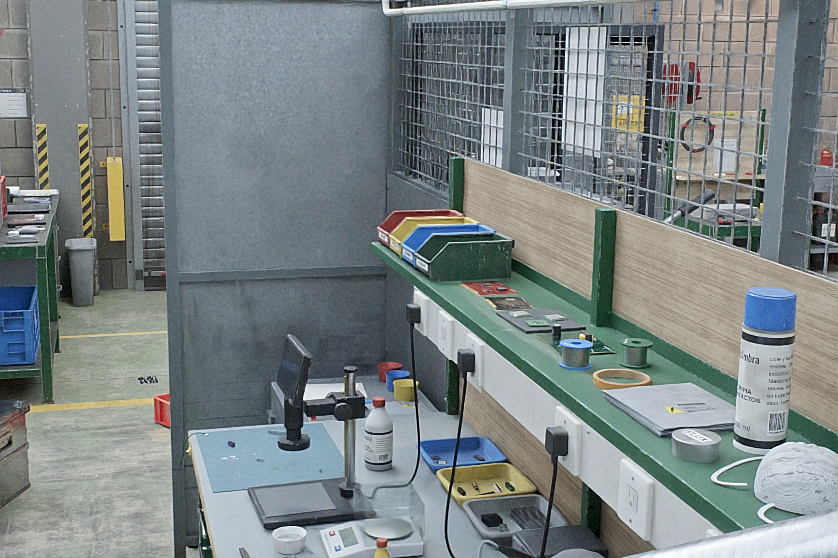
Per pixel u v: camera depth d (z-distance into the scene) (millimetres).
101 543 4083
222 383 3886
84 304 7610
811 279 1511
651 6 8840
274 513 2369
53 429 5247
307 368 2302
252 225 3804
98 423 5338
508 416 2695
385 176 3895
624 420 1593
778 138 1631
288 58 3726
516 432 2645
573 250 2279
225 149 3730
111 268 8124
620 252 2071
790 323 1442
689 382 1735
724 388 1727
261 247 3828
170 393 3812
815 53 1593
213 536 2310
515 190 2588
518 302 2292
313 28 3728
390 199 3848
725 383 1724
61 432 5210
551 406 1784
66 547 4046
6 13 7594
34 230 5719
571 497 2340
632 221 2019
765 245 1674
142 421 5376
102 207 8016
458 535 2334
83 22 7539
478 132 3021
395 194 3779
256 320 3874
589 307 2202
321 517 2365
